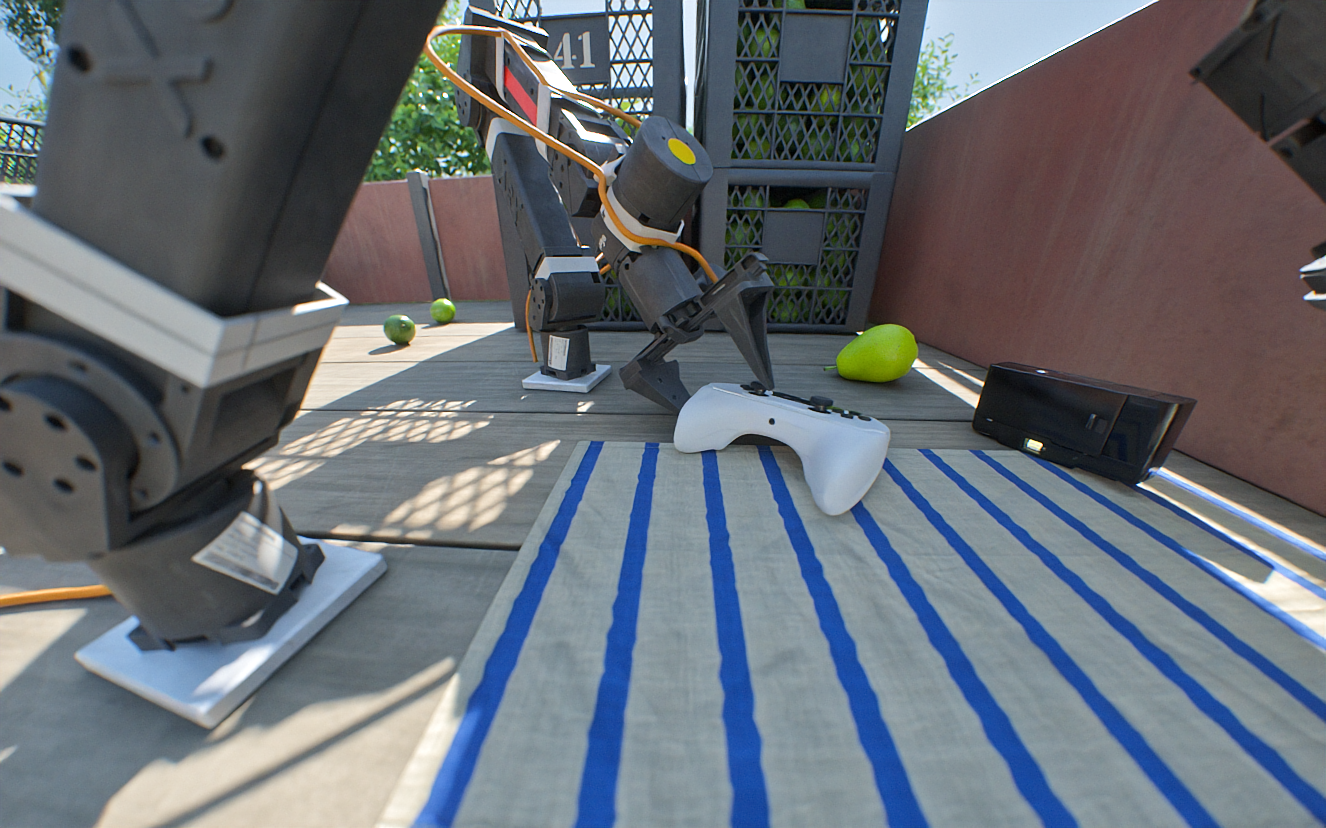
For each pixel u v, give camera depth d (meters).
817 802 0.116
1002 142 0.530
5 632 0.159
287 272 0.117
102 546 0.110
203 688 0.133
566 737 0.133
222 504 0.144
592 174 0.312
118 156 0.079
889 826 0.109
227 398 0.126
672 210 0.284
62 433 0.093
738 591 0.195
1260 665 0.146
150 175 0.082
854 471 0.233
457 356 0.639
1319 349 0.240
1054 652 0.158
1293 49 0.115
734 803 0.116
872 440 0.244
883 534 0.233
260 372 0.126
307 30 0.077
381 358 0.636
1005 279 0.535
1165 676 0.145
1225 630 0.163
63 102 0.073
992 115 0.545
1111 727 0.129
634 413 0.414
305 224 0.112
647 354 0.353
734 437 0.316
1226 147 0.286
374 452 0.331
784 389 0.480
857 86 0.619
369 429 0.375
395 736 0.132
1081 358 0.424
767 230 0.712
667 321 0.312
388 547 0.223
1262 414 0.271
